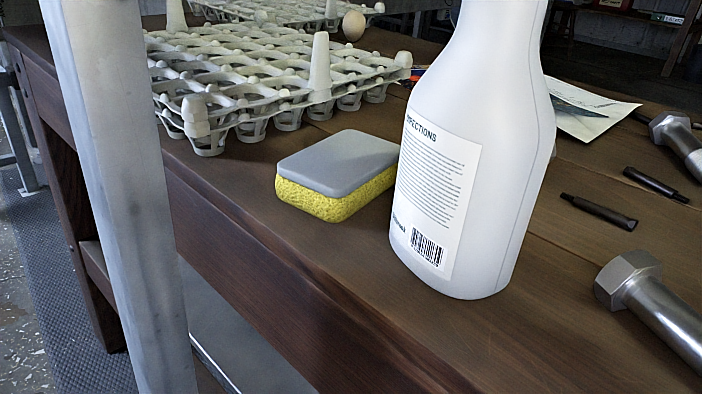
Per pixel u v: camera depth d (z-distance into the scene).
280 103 0.521
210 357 0.718
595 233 0.381
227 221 0.406
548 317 0.295
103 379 1.082
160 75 0.513
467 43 0.252
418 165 0.286
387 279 0.315
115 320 1.114
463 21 0.253
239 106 0.431
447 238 0.282
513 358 0.265
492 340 0.275
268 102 0.450
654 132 0.551
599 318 0.297
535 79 0.246
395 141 0.510
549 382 0.252
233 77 0.513
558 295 0.313
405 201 0.308
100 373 1.095
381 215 0.382
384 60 0.614
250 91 0.489
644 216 0.410
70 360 1.119
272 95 0.472
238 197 0.389
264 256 0.377
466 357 0.263
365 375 0.326
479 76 0.246
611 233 0.383
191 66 0.541
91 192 0.268
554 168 0.480
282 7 0.989
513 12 0.231
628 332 0.289
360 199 0.373
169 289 0.308
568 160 0.501
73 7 0.204
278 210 0.377
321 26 0.995
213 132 0.427
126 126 0.242
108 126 0.236
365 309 0.298
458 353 0.265
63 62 0.224
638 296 0.283
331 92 0.527
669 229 0.395
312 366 0.379
